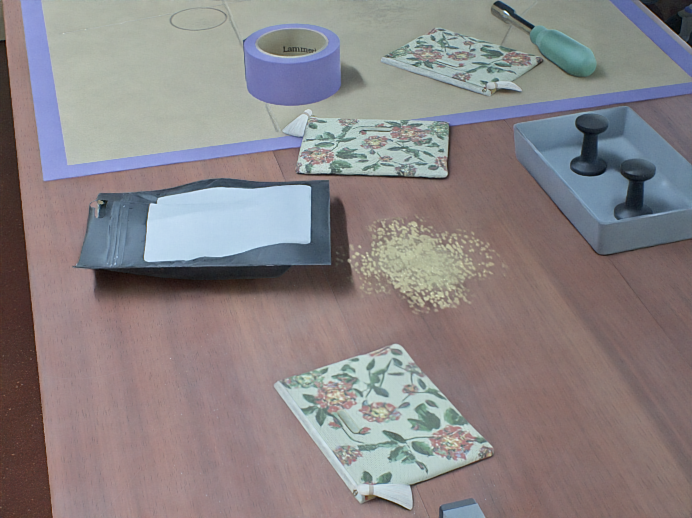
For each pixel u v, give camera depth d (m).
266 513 0.907
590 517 0.897
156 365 1.044
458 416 0.976
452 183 1.265
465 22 1.570
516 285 1.124
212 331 1.080
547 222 1.205
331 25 1.572
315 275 1.143
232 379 1.028
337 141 1.321
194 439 0.971
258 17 1.595
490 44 1.501
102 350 1.062
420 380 1.010
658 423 0.975
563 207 1.209
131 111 1.401
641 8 1.595
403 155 1.295
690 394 1.001
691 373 1.022
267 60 1.383
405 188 1.260
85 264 1.111
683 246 1.167
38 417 2.706
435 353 1.049
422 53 1.484
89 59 1.509
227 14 1.605
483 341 1.061
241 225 1.139
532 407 0.993
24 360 2.862
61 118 1.391
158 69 1.483
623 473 0.932
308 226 1.134
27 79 1.471
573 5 1.605
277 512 0.908
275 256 1.099
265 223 1.134
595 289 1.117
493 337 1.065
